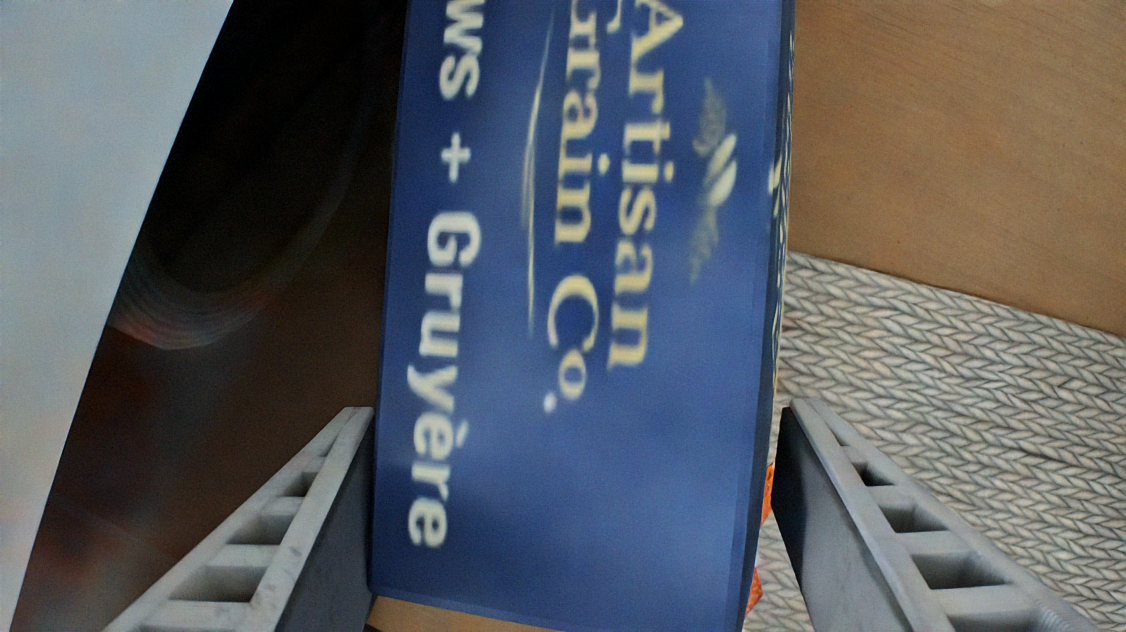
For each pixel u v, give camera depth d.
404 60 0.088
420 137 0.086
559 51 0.082
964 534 0.071
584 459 0.080
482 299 0.084
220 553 0.071
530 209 0.082
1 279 0.058
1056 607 0.060
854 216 0.282
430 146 0.085
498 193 0.083
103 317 0.073
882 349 0.278
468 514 0.084
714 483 0.077
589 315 0.081
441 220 0.085
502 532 0.083
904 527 0.078
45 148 0.057
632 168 0.080
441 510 0.085
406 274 0.086
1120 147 0.272
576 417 0.081
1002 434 0.274
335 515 0.078
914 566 0.067
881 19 0.280
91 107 0.060
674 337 0.078
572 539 0.081
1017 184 0.276
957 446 0.275
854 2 0.281
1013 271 0.276
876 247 0.281
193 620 0.062
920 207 0.280
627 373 0.079
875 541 0.070
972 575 0.069
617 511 0.079
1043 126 0.275
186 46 0.068
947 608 0.062
